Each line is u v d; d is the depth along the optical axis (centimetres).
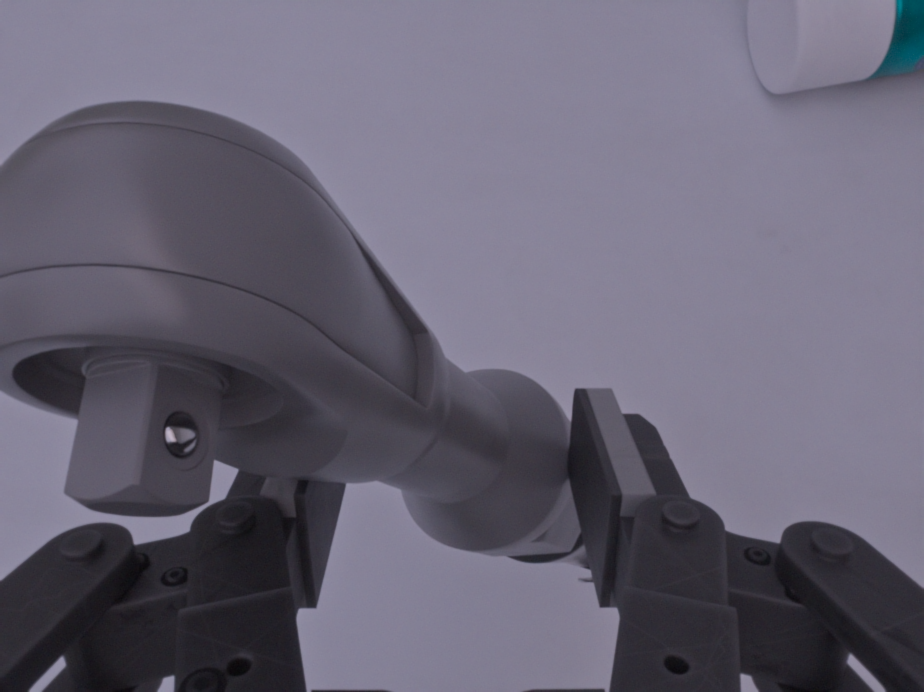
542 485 14.0
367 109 36.1
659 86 35.5
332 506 12.8
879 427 30.6
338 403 8.1
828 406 30.9
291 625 7.4
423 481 12.1
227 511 9.7
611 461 11.3
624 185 34.2
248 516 9.6
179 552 9.9
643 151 34.6
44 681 29.8
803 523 9.7
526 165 34.8
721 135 34.6
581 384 31.8
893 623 8.1
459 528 14.2
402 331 9.9
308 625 29.8
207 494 7.3
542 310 32.8
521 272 33.3
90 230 6.0
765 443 30.7
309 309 7.1
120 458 6.7
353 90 36.4
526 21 36.9
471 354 32.5
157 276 6.1
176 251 6.1
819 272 32.5
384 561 30.3
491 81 36.1
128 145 6.4
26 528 31.6
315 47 37.2
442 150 35.2
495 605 29.6
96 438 6.9
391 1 37.7
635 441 12.6
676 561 9.0
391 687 29.0
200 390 7.4
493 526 14.0
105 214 6.0
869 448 30.4
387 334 9.1
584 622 29.2
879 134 34.1
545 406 14.7
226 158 6.7
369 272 8.7
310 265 7.1
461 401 11.9
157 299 6.1
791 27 30.6
